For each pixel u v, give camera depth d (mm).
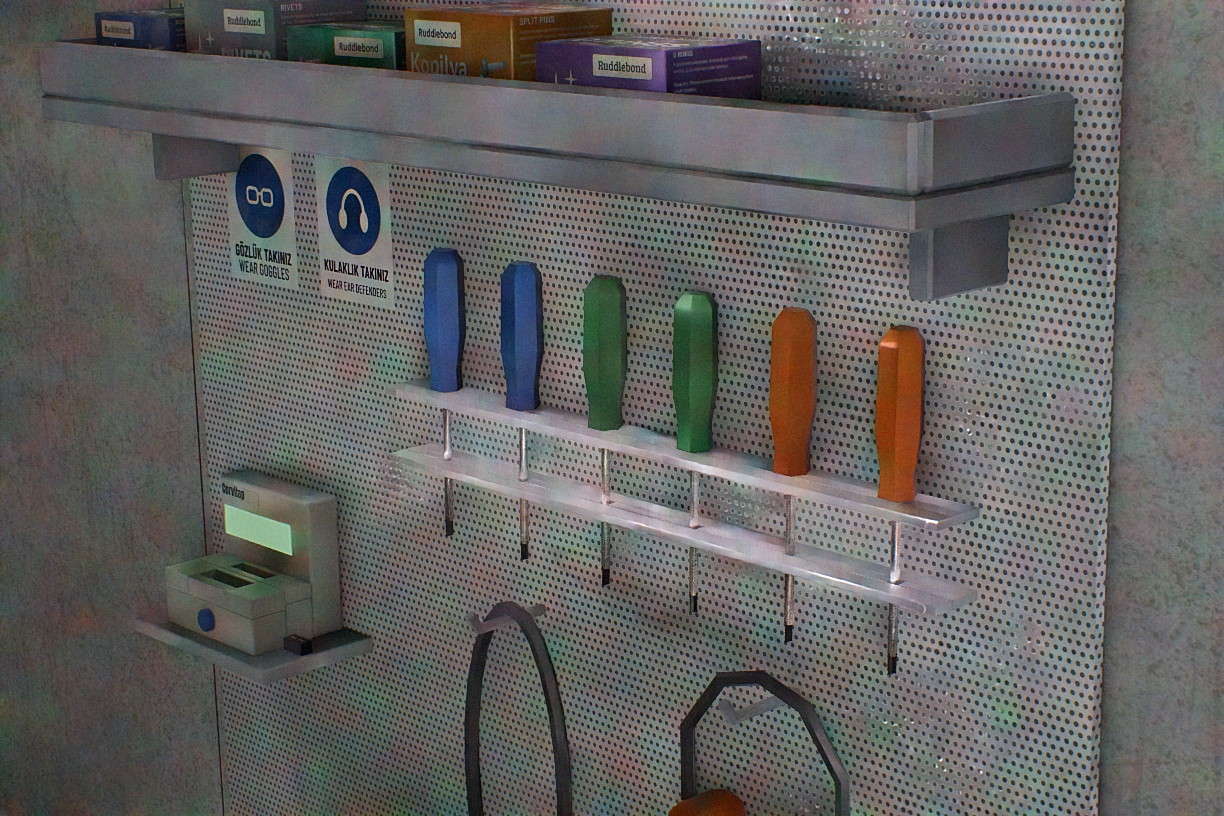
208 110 1522
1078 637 1238
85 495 2048
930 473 1294
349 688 1771
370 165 1629
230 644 1715
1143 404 1192
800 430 1330
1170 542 1195
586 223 1471
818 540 1369
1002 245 1217
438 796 1709
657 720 1508
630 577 1502
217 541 1876
